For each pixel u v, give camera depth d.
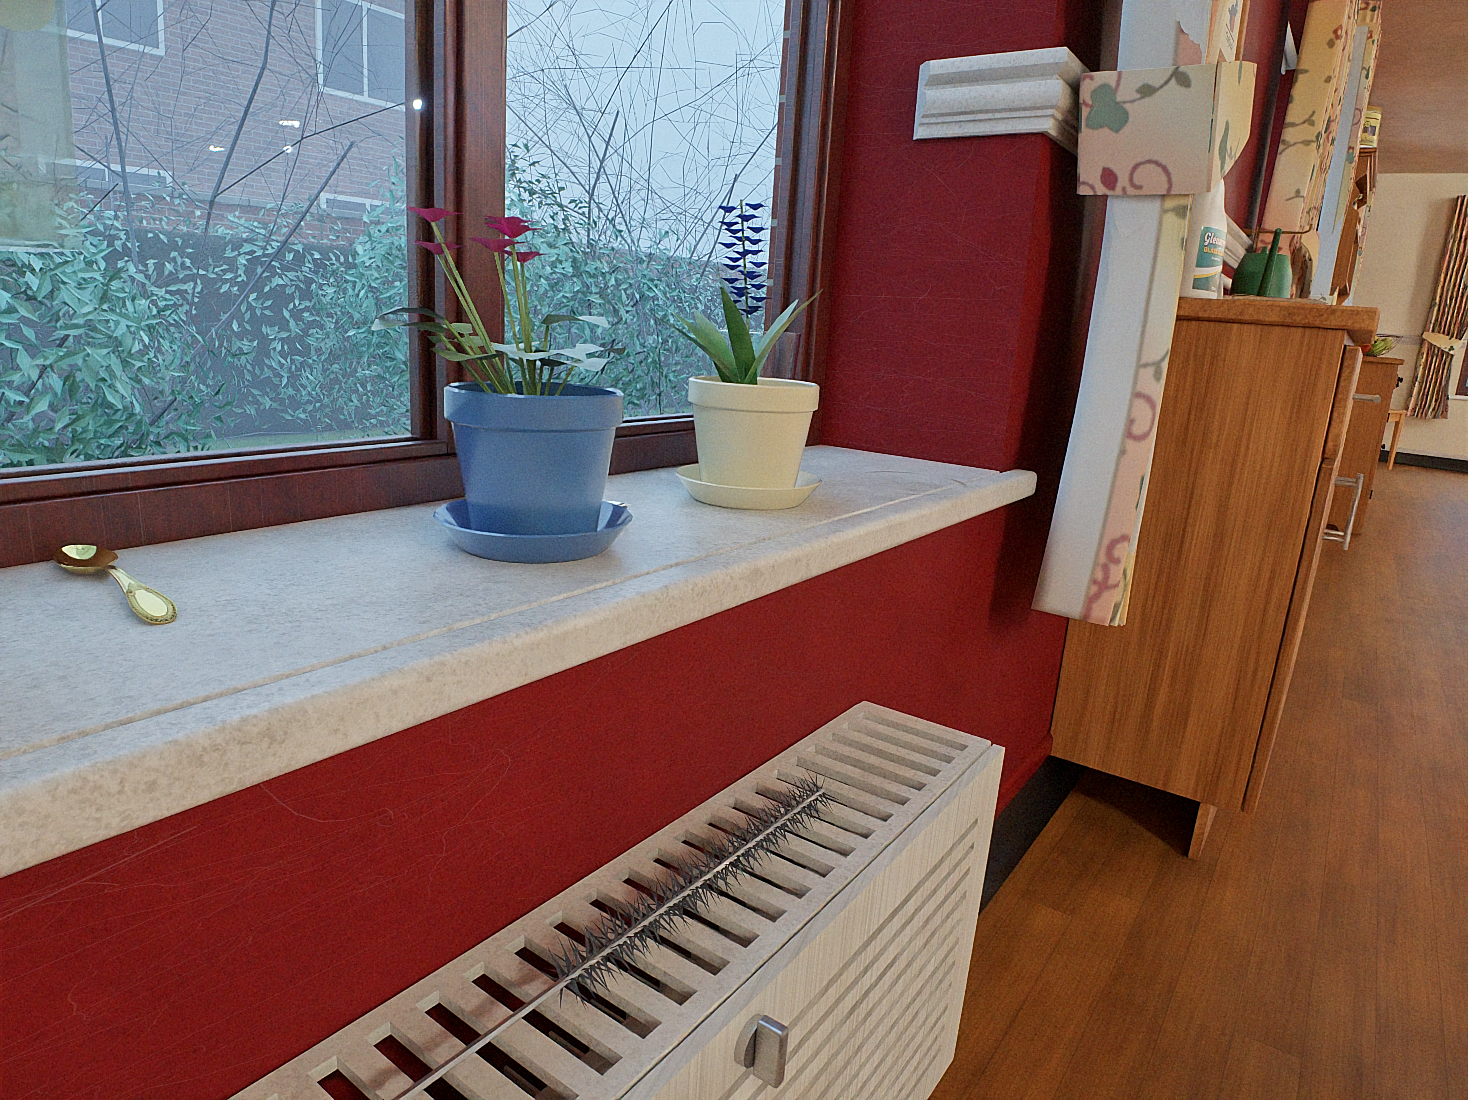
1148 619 1.353
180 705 0.323
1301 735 1.849
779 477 0.725
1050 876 1.313
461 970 0.453
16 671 0.337
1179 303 1.244
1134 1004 1.057
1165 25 0.840
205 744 0.302
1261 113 2.142
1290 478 1.207
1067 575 0.992
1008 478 0.966
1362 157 3.847
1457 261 6.731
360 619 0.420
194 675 0.346
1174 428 1.285
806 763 0.704
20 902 0.289
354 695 0.348
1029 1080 0.938
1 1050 0.291
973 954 1.135
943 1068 0.807
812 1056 0.538
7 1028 0.292
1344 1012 1.051
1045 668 1.373
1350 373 1.151
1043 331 1.048
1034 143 0.930
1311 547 1.208
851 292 1.087
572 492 0.532
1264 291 1.656
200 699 0.329
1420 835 1.467
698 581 0.524
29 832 0.260
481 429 0.511
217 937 0.351
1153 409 0.934
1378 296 7.196
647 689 0.555
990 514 1.017
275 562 0.501
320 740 0.338
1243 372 1.219
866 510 0.754
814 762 0.699
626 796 0.558
